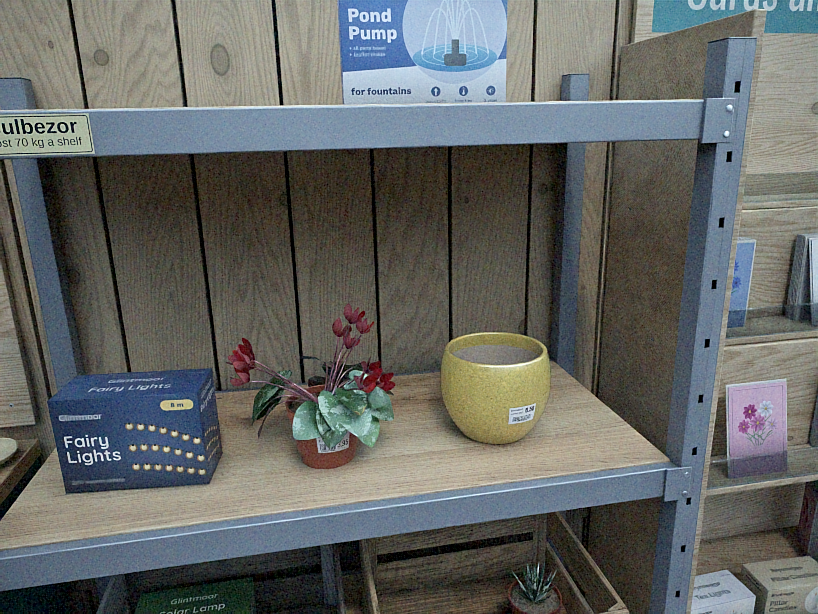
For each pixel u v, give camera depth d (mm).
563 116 636
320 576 1100
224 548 695
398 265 1087
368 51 701
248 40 944
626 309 1093
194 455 760
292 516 707
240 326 1062
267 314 1065
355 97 713
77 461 749
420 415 949
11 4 873
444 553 1273
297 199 1023
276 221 1026
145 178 968
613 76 1074
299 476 787
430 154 1045
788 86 1114
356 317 872
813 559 1194
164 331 1038
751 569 1171
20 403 1002
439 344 1144
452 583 1158
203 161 978
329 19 958
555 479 769
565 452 829
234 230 1016
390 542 1110
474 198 1080
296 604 1107
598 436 870
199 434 753
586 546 1339
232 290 1042
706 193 697
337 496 741
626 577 1167
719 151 677
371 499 735
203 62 940
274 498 740
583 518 1332
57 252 941
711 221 698
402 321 1117
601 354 1199
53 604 1054
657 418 1021
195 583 1178
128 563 677
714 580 1145
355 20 691
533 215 1110
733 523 1375
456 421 857
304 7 947
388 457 828
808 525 1287
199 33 929
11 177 932
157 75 932
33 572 659
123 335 1038
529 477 771
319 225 1042
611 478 774
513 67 1032
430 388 1049
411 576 1139
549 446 846
